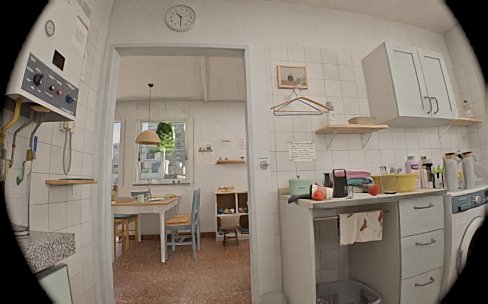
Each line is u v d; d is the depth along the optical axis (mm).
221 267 2377
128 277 2064
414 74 1542
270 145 1593
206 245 3248
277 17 1772
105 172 1433
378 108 1656
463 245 1050
